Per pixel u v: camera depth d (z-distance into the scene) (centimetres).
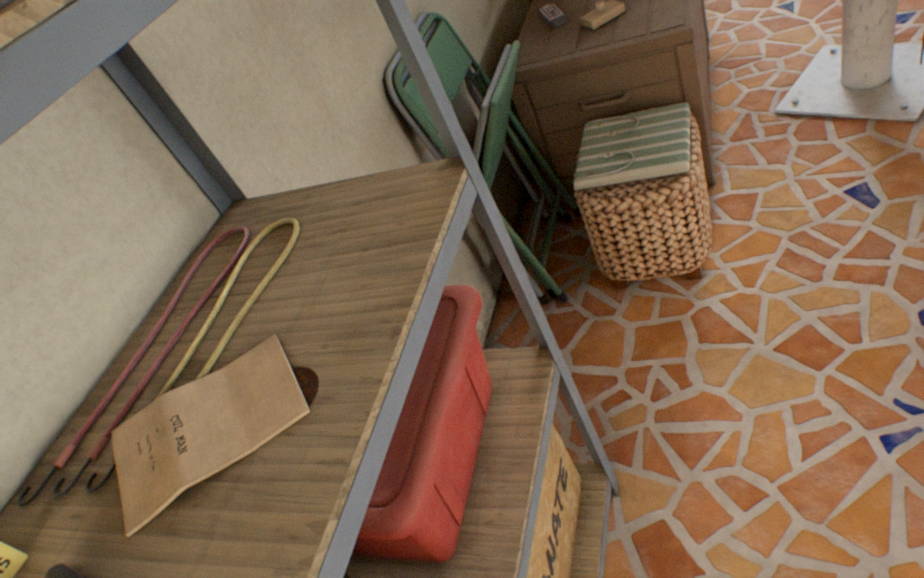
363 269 78.3
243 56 113.5
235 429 65.7
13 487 73.2
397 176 91.6
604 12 192.9
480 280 199.9
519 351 117.9
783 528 129.4
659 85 187.8
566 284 202.8
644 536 138.6
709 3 298.3
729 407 152.4
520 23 260.9
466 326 96.6
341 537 55.0
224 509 59.2
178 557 57.2
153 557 58.4
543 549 116.1
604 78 190.2
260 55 117.6
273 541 54.6
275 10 122.5
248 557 54.4
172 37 99.6
